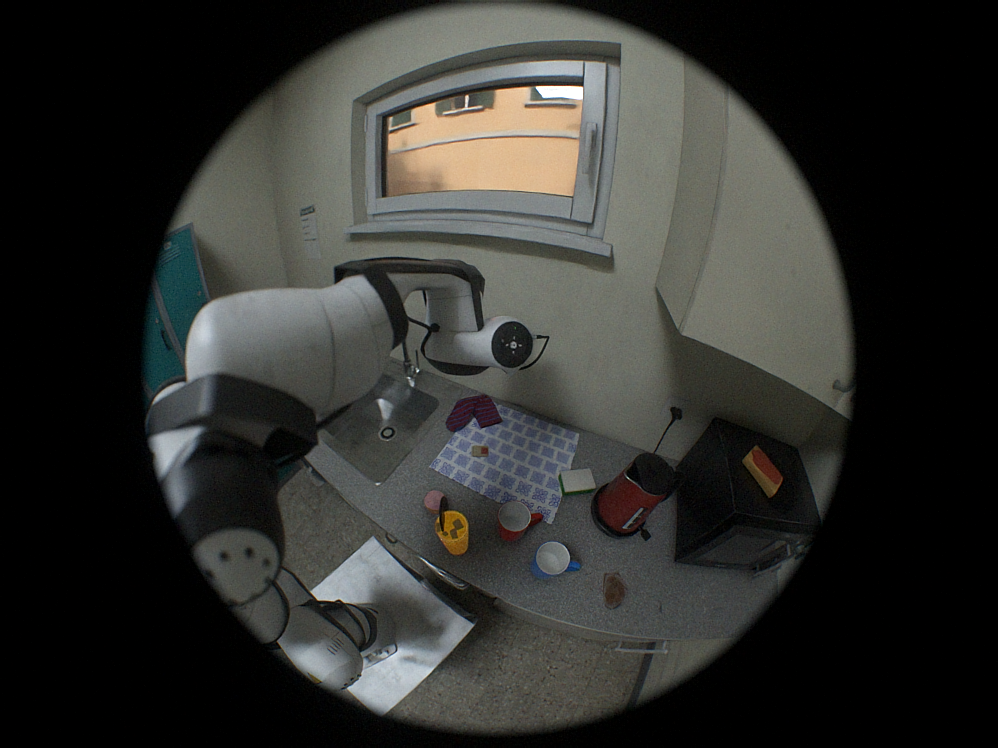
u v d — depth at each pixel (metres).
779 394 0.458
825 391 0.178
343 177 0.750
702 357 0.565
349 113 0.565
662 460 0.509
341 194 0.802
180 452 0.052
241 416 0.089
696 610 0.322
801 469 0.349
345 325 0.172
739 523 0.300
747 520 0.299
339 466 0.670
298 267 1.236
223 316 0.089
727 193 0.177
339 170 0.737
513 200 0.635
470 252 0.728
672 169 0.375
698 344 0.555
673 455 0.766
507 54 0.359
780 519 0.265
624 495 0.505
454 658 0.706
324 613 0.196
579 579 0.466
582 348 0.734
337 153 0.692
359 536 1.198
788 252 0.158
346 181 0.757
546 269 0.658
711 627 0.261
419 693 0.498
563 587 0.452
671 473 0.478
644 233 0.493
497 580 0.469
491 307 0.802
